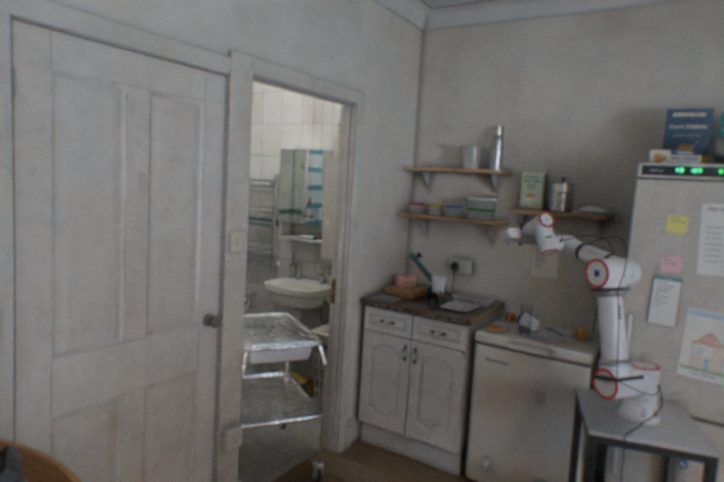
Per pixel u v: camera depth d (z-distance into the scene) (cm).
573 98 311.0
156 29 190.7
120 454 196.9
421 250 367.8
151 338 202.5
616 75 298.7
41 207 164.4
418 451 316.9
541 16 317.4
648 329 241.7
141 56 187.1
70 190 171.6
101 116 177.6
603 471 312.2
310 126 412.3
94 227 179.5
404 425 315.2
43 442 172.7
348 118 302.0
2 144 152.2
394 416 318.5
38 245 164.8
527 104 324.9
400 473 303.5
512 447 281.9
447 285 359.0
